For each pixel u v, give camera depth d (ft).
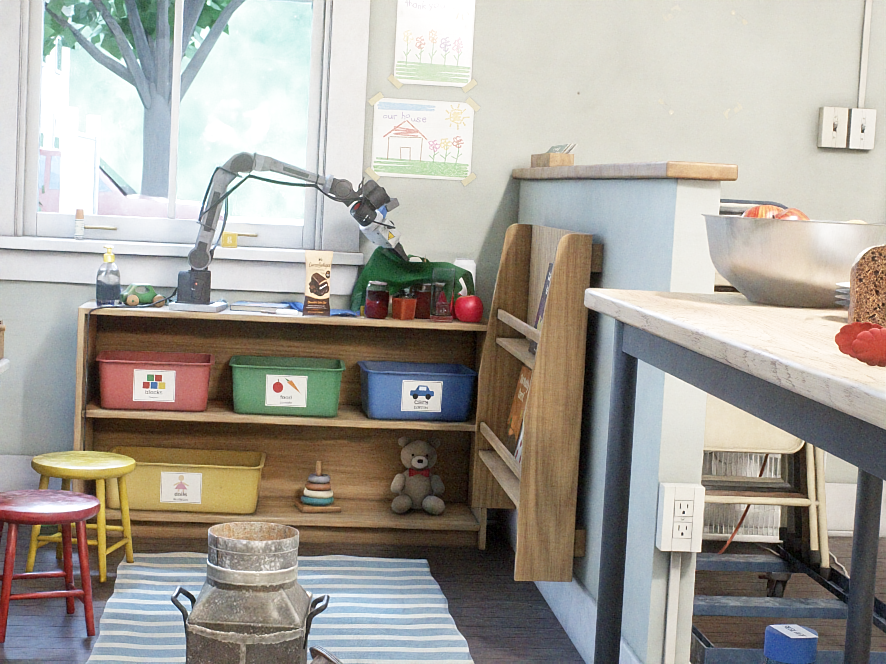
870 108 15.850
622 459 6.939
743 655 9.949
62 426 15.374
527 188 15.090
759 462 16.070
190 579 13.007
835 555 15.266
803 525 12.569
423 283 14.770
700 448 9.598
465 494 15.675
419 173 15.469
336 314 14.602
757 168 15.796
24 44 15.031
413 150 15.443
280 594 8.806
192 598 9.150
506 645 11.652
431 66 15.387
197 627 8.712
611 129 15.622
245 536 9.222
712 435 12.563
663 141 15.682
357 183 15.368
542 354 11.459
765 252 6.344
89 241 15.046
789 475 12.967
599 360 11.443
